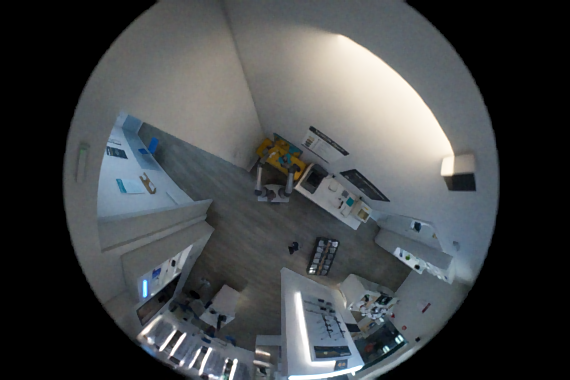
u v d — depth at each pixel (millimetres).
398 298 1911
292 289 2154
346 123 780
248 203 2937
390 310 1885
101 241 334
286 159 2111
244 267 2885
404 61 191
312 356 585
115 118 310
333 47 339
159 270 1187
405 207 1080
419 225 1849
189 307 2133
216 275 2872
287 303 1679
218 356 1607
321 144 1324
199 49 390
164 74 340
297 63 539
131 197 1292
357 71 388
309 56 455
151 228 1209
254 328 2788
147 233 1143
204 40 361
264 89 966
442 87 130
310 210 2931
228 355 1925
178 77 429
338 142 1070
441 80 114
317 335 1008
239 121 1343
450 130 210
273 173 2957
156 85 344
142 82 258
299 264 2888
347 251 2895
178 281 2205
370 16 113
